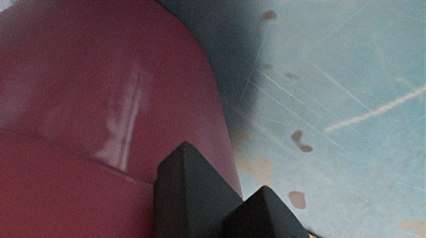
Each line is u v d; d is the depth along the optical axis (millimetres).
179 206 57
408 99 179
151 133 98
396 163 200
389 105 181
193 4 159
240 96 182
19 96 89
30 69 97
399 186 208
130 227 68
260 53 169
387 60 169
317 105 183
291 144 196
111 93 100
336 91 178
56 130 84
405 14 158
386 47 166
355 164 201
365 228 227
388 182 207
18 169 65
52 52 105
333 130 190
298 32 163
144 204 72
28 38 109
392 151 196
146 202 72
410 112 183
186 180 61
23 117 84
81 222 64
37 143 70
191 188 61
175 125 107
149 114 102
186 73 132
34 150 68
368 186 209
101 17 127
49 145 70
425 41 163
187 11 160
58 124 85
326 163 202
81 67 103
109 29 123
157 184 65
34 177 65
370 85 176
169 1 158
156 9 151
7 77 94
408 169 202
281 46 167
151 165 91
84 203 66
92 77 102
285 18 160
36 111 86
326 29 162
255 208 60
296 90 179
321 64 171
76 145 83
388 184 208
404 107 181
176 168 64
